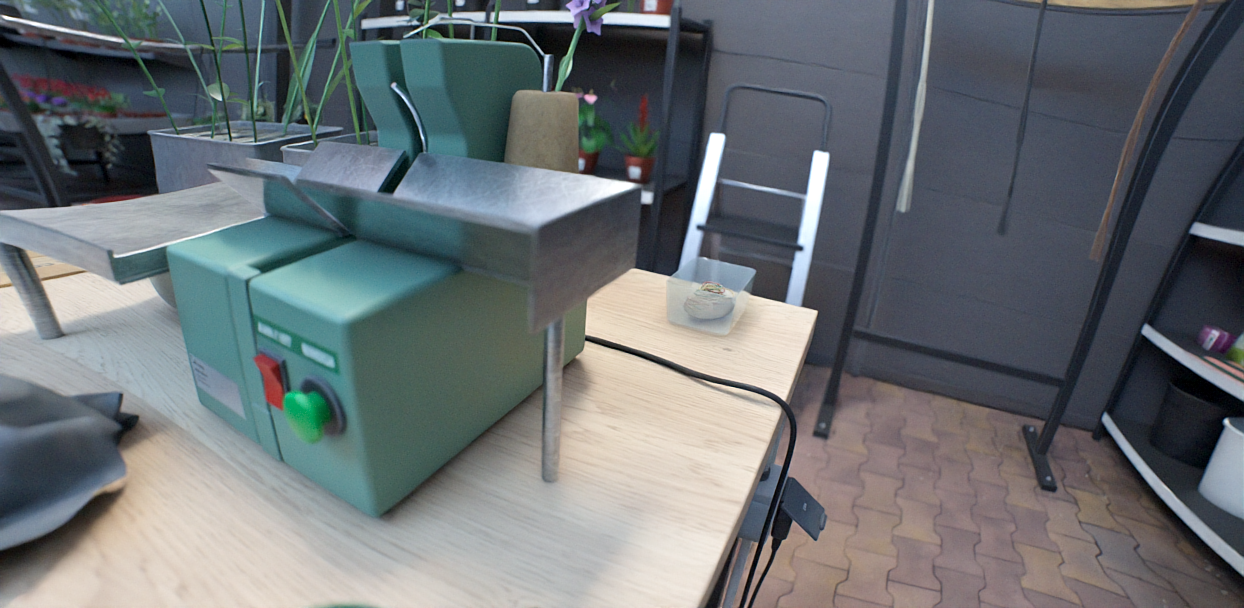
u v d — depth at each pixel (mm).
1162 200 1760
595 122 2414
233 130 997
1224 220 1712
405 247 371
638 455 434
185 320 361
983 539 1519
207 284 329
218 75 767
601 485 398
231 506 316
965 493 1736
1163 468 1664
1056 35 1749
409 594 285
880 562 1452
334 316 277
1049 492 1725
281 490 340
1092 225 1888
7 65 4889
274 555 289
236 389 351
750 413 501
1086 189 1862
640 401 506
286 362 309
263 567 279
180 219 474
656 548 345
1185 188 1724
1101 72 1724
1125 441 1804
